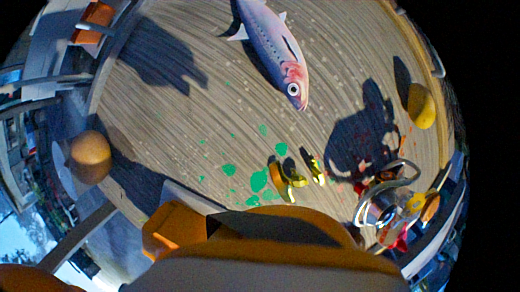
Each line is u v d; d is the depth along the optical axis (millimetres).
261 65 136
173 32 128
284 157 181
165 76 164
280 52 98
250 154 191
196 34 128
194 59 147
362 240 171
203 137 195
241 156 195
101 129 231
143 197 282
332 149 158
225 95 163
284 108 154
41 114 1294
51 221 4414
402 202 86
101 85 176
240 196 223
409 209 68
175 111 186
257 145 183
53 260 432
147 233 184
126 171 262
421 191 106
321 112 142
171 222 202
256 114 166
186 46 138
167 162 227
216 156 203
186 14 110
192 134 196
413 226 351
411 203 68
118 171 269
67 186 705
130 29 120
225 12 104
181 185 241
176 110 185
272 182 201
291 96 119
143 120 202
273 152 182
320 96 134
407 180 79
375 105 107
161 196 244
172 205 240
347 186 172
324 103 136
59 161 595
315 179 177
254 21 91
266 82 144
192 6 102
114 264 4129
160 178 245
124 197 304
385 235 151
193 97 172
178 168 227
